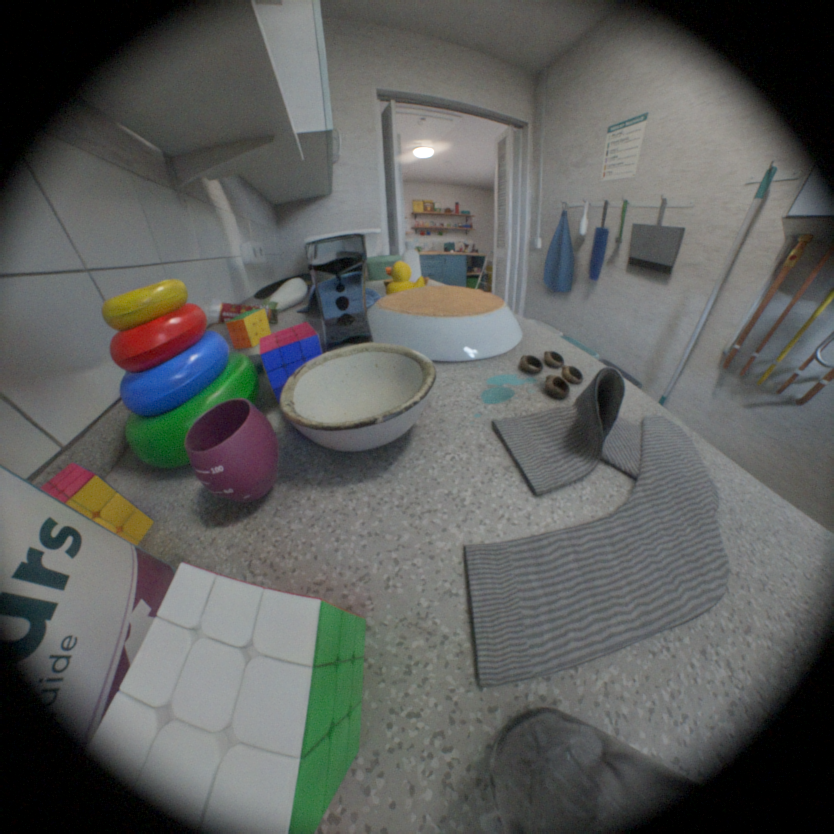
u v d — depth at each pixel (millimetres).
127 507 88
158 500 121
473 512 127
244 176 500
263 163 334
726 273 454
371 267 774
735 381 516
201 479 100
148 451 121
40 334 84
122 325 98
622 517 104
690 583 64
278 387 204
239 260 551
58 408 97
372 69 593
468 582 96
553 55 545
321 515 127
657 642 53
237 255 534
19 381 70
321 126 360
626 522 101
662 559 78
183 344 137
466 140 1651
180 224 260
